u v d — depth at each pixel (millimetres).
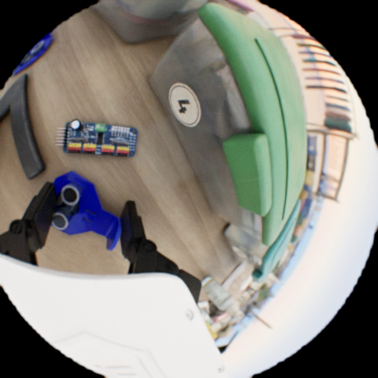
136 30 64
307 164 1953
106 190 104
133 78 86
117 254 124
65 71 53
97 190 100
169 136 119
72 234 89
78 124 67
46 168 72
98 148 89
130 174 111
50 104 58
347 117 613
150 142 112
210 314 316
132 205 99
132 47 73
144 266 63
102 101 81
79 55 53
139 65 84
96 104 80
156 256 73
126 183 111
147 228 134
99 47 58
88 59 59
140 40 72
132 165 110
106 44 60
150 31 71
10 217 53
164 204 137
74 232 89
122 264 130
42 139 64
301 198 1324
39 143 63
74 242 97
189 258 185
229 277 300
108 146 90
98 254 112
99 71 70
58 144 68
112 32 55
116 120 92
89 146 83
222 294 189
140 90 93
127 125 98
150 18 53
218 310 309
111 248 85
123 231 93
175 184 137
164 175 128
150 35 73
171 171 131
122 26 55
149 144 112
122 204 114
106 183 102
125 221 93
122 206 115
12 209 54
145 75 90
